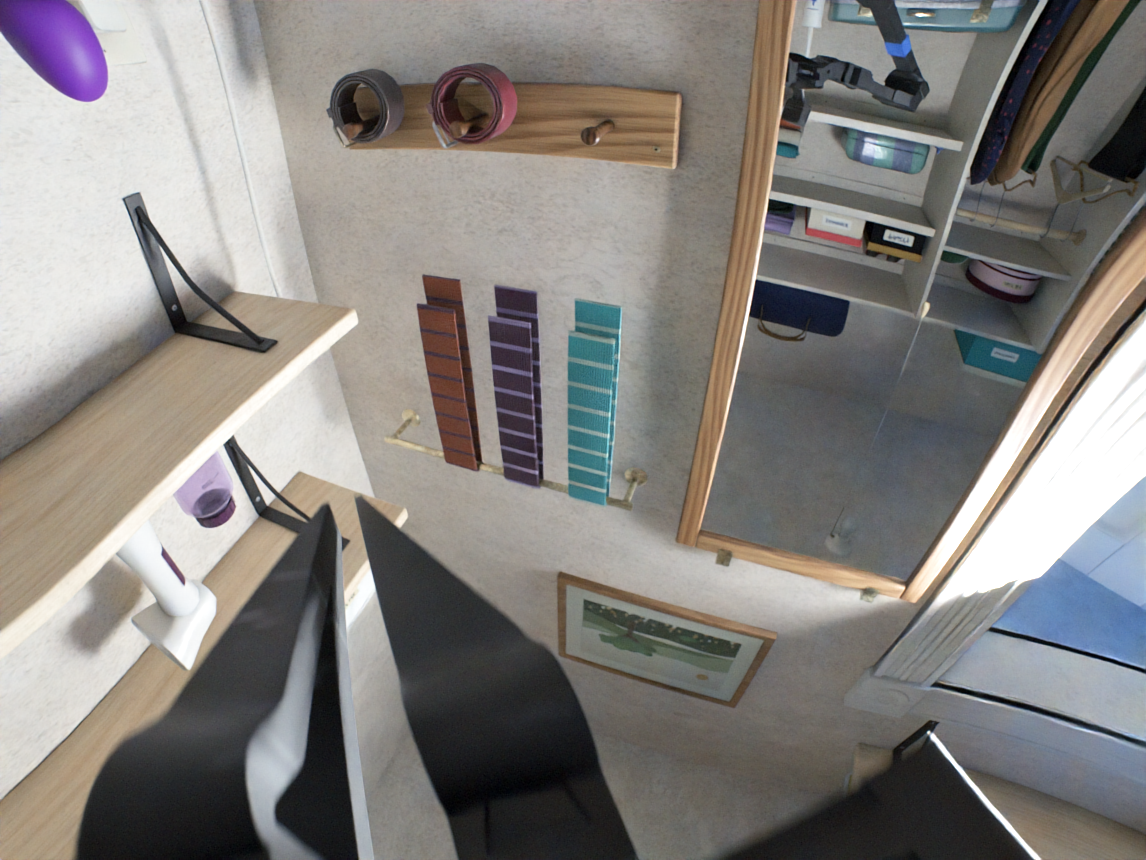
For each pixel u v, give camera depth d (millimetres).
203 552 748
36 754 538
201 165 588
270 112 658
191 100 545
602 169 585
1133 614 1739
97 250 498
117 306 538
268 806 56
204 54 540
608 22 478
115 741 563
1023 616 1758
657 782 1457
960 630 777
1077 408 504
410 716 61
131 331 564
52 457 454
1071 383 511
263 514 847
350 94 579
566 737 61
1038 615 1755
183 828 50
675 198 577
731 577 923
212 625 697
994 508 640
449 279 683
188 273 621
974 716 903
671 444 794
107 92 463
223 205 640
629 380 752
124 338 557
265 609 88
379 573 96
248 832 52
